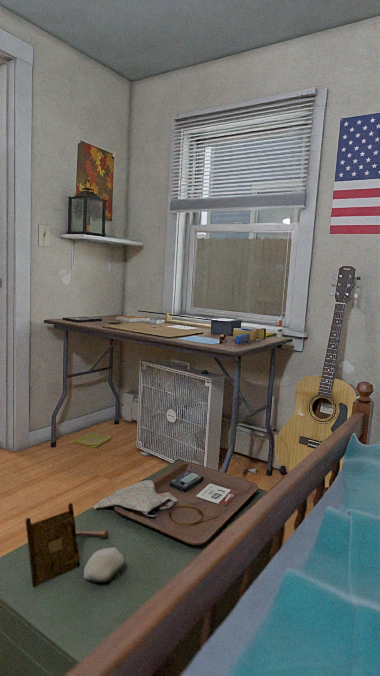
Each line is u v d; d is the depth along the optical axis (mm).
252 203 2334
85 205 2396
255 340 2007
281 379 2371
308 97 2156
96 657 505
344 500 1028
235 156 2382
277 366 2378
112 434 2739
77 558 1010
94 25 2177
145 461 2380
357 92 2043
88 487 2063
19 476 2131
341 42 2067
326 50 2108
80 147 2535
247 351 1802
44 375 2521
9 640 895
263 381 2433
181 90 2598
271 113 2271
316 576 765
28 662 860
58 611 877
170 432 2345
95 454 2432
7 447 2432
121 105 2760
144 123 2775
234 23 2090
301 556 829
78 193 2481
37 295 2416
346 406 1922
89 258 2695
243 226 2525
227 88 2425
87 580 969
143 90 2760
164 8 2003
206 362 2642
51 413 2597
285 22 2058
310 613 664
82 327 2222
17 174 2212
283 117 2203
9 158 2223
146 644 549
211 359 2620
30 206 2295
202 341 1924
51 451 2438
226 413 2588
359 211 2077
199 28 2150
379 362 2077
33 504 1890
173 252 2700
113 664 501
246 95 2363
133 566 1023
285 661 593
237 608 699
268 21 2058
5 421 2404
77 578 973
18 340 2333
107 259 2821
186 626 630
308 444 1967
